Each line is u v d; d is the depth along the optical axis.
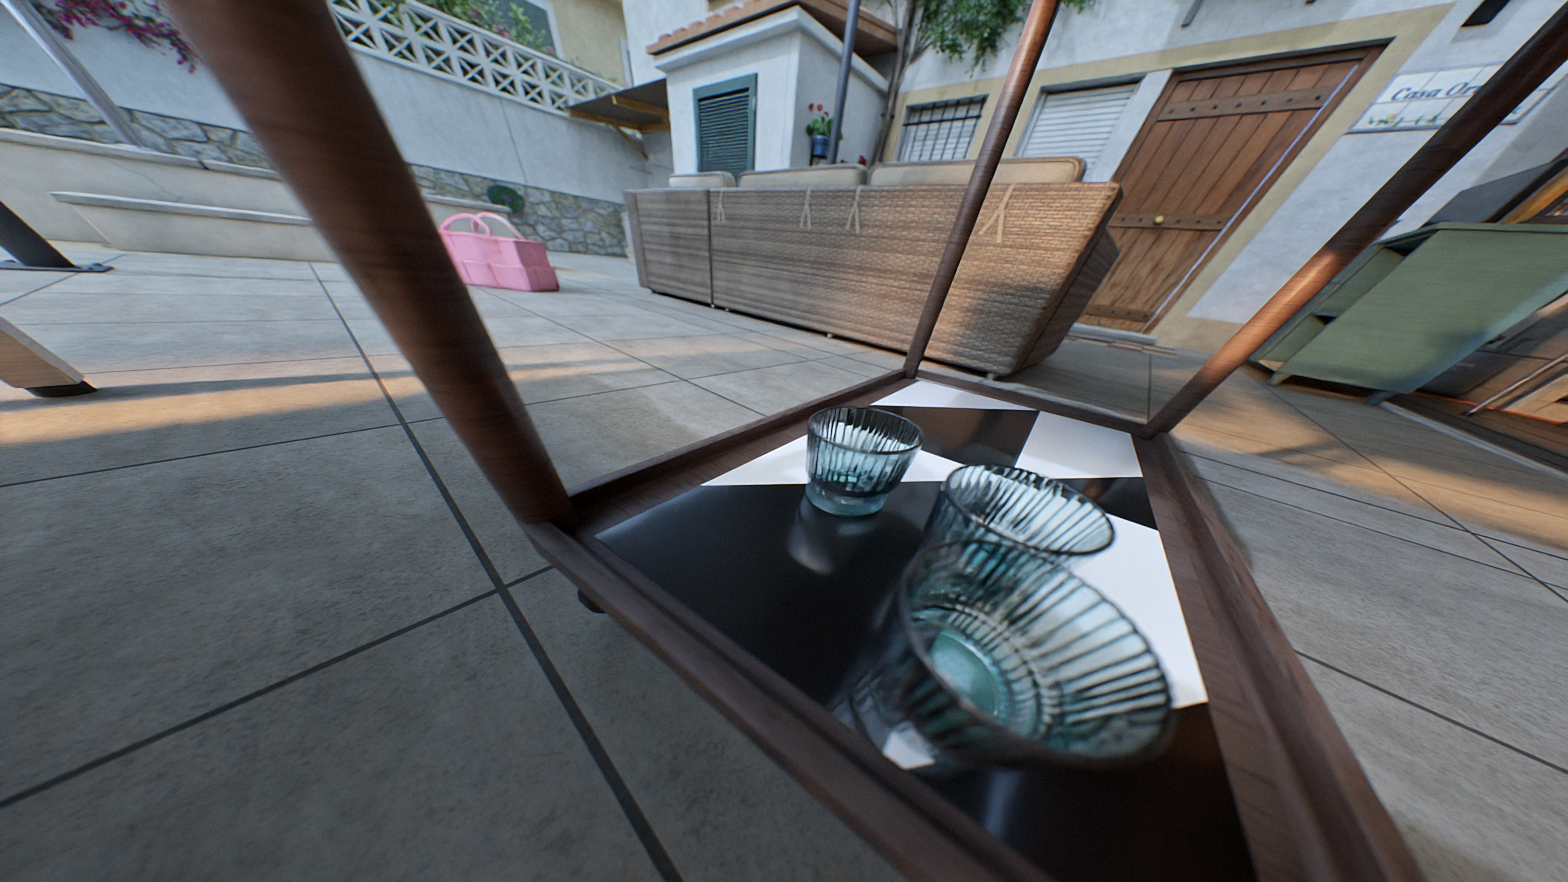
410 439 0.480
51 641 0.229
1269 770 0.152
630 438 0.550
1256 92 2.223
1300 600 0.396
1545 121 1.745
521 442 0.177
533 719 0.221
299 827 0.173
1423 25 1.814
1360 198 2.130
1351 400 1.597
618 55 7.711
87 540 0.295
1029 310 0.984
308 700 0.217
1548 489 0.822
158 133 3.189
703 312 1.750
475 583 0.300
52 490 0.337
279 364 0.648
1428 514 0.630
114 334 0.685
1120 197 0.828
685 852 0.180
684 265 1.826
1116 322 3.126
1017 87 0.407
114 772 0.182
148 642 0.235
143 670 0.221
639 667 0.255
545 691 0.236
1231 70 2.234
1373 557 0.489
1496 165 1.858
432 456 0.452
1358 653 0.339
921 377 0.666
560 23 6.924
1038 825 0.128
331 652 0.242
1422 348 1.387
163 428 0.441
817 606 0.199
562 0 6.790
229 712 0.208
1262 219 2.375
